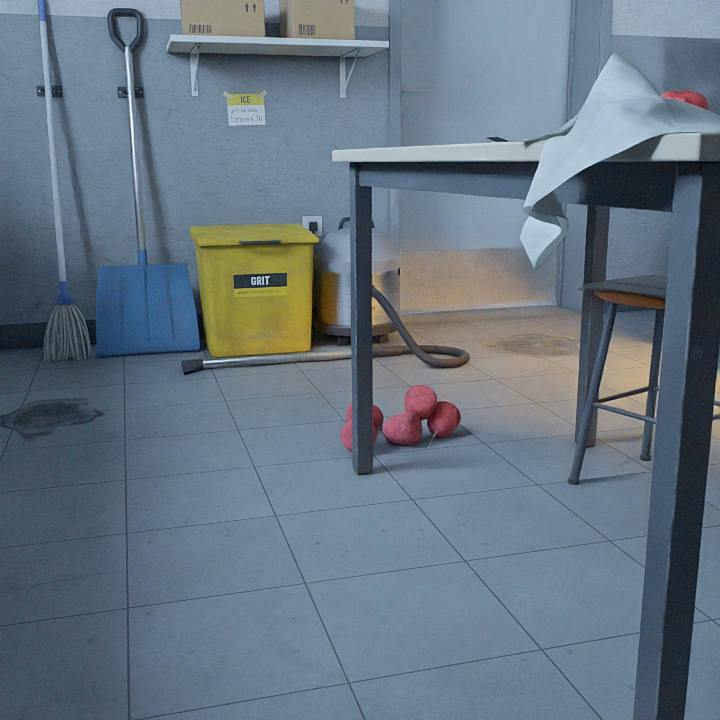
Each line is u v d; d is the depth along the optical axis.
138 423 2.378
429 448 2.154
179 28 3.244
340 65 3.432
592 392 1.852
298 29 3.108
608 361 3.062
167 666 1.232
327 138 3.490
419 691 1.170
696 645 1.275
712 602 1.398
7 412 2.492
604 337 1.820
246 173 3.434
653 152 0.799
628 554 1.569
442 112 3.843
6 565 1.545
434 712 1.125
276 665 1.232
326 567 1.528
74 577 1.498
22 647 1.283
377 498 1.838
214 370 2.974
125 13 3.161
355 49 3.191
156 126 3.301
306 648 1.275
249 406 2.535
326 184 3.532
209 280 3.080
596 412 2.129
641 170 0.882
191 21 3.000
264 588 1.455
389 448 2.156
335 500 1.829
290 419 2.404
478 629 1.323
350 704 1.143
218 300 3.106
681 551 0.876
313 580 1.481
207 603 1.407
